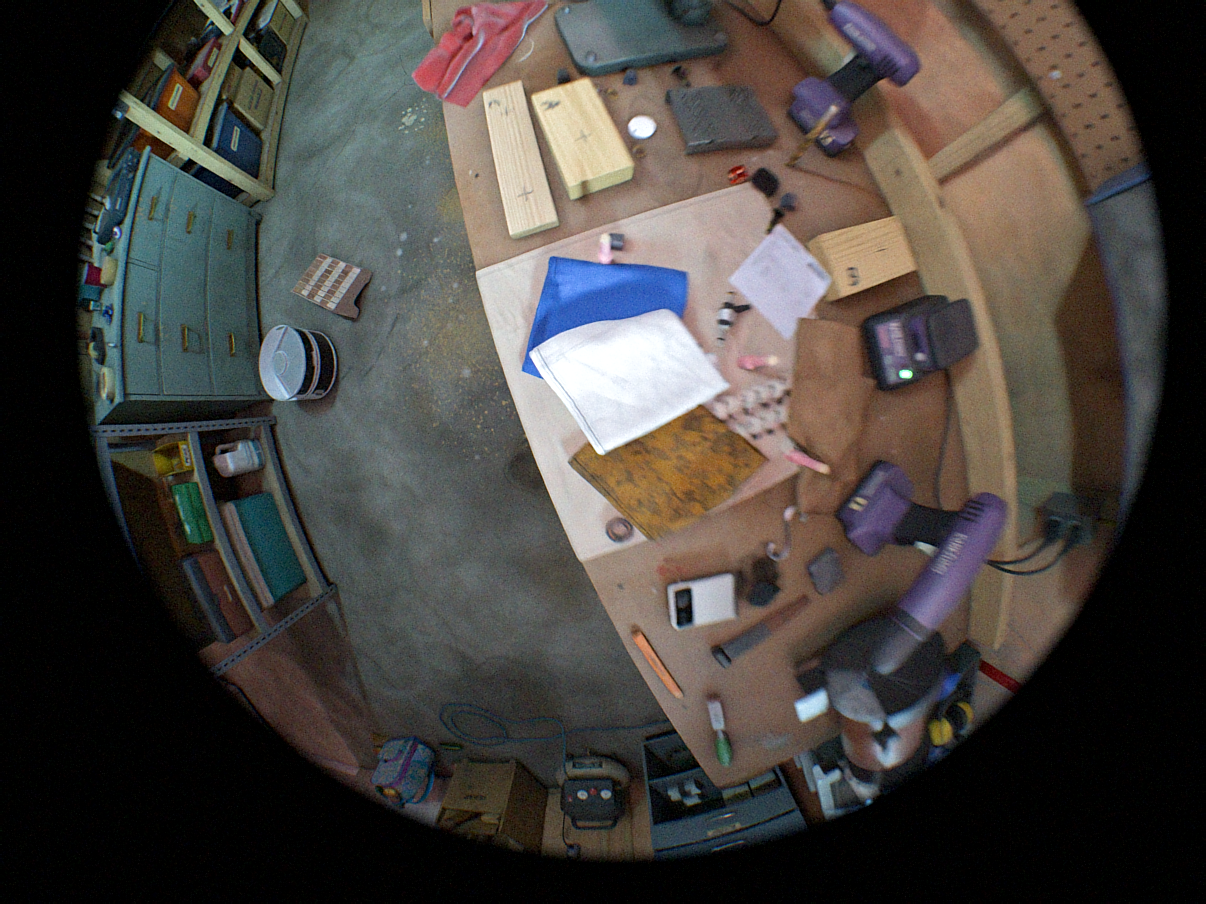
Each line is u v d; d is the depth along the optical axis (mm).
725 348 438
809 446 386
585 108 447
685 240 459
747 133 462
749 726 331
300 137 1447
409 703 960
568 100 448
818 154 496
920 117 404
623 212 463
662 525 375
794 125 504
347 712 873
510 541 1188
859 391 407
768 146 493
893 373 401
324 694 882
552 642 1109
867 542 342
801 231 471
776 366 437
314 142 1442
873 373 433
